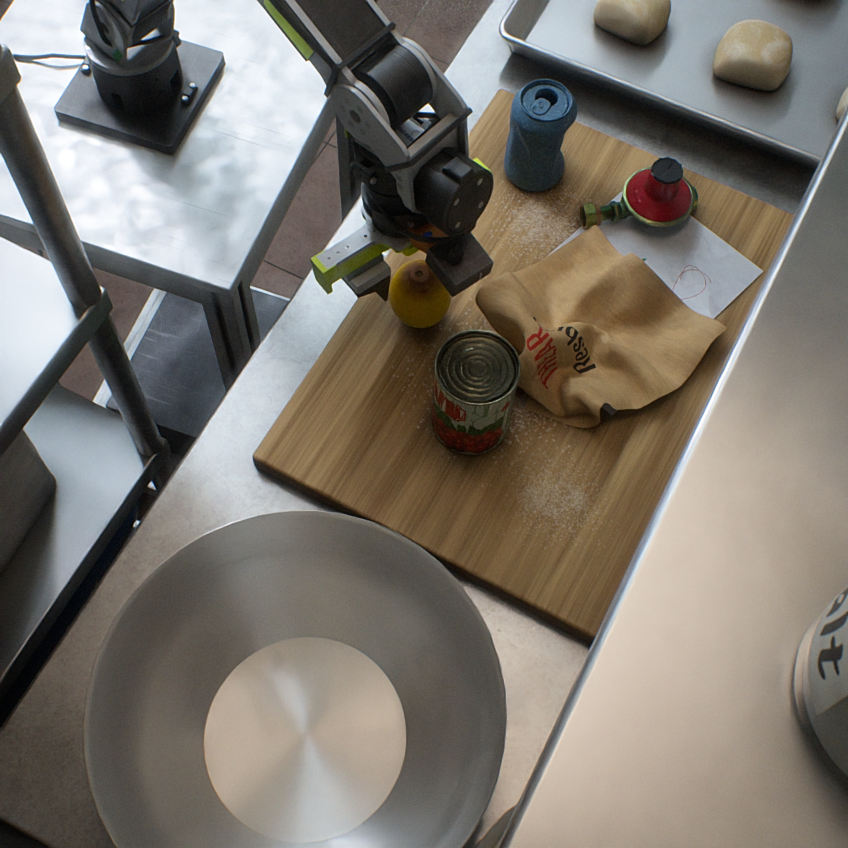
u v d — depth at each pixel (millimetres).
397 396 1156
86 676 1056
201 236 1241
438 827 960
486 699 970
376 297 1205
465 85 1359
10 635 1324
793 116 1344
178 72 1290
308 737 1032
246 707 1042
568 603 1068
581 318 1183
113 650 958
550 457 1131
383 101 930
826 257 521
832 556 461
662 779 423
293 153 1290
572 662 1069
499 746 919
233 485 1138
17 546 1365
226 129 1303
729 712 434
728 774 424
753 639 446
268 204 1260
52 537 1375
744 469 476
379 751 1028
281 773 1019
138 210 1254
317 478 1117
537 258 1229
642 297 1178
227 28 1366
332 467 1122
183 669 1030
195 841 965
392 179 988
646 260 1229
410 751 1024
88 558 1371
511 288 1150
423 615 1036
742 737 430
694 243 1239
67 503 1394
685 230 1246
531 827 415
